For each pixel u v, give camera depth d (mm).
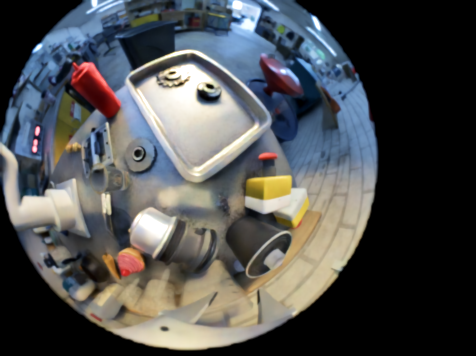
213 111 231
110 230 189
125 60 1445
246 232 132
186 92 240
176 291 154
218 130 224
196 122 226
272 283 72
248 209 202
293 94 267
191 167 211
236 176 214
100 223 190
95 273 103
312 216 132
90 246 170
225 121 228
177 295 146
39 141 187
